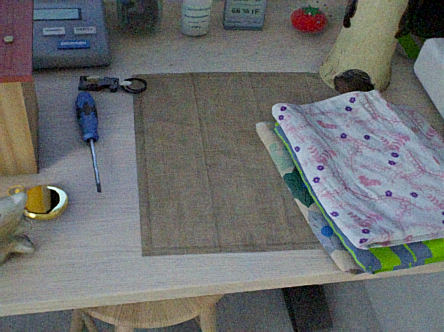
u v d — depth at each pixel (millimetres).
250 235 753
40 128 841
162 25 1017
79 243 721
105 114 873
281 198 798
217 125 879
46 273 690
